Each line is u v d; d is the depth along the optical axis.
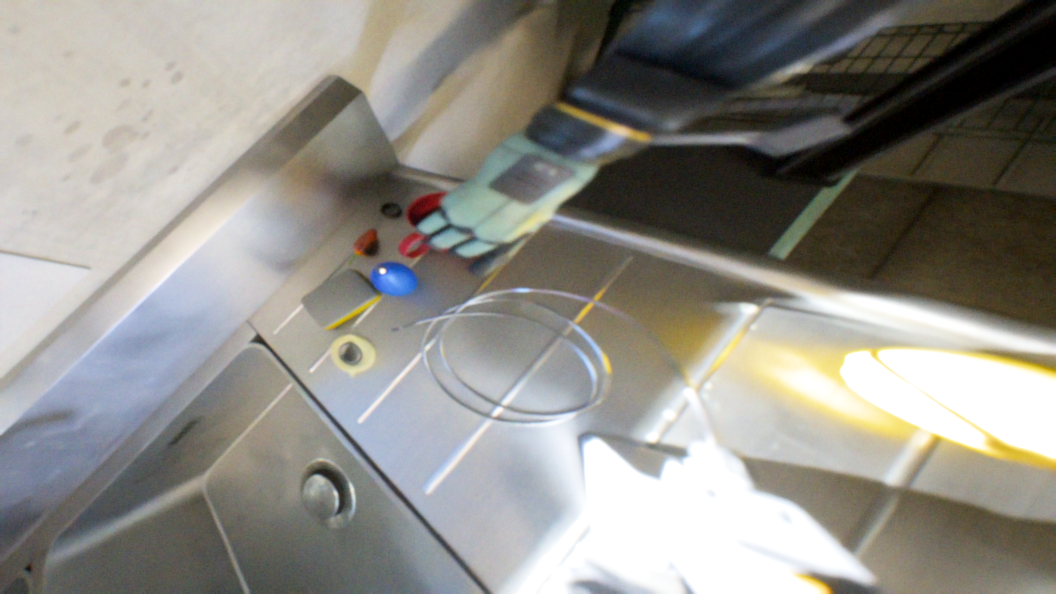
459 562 0.267
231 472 0.658
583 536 0.242
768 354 0.250
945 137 0.795
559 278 0.346
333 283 0.446
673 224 0.772
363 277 0.441
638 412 0.265
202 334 0.463
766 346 0.253
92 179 0.295
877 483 0.201
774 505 0.143
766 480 0.220
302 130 0.378
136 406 0.460
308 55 0.366
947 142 0.791
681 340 0.277
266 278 0.485
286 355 0.447
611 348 0.295
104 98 0.266
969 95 0.462
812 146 0.652
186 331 0.435
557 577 0.145
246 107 0.353
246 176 0.370
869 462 0.206
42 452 0.391
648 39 0.149
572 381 0.294
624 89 0.161
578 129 0.175
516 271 0.370
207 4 0.274
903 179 0.779
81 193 0.296
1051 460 0.159
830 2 0.113
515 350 0.328
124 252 0.359
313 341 0.440
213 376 0.482
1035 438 0.160
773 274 0.262
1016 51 0.407
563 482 0.262
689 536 0.143
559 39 0.791
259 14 0.306
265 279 0.485
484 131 0.821
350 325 0.427
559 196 0.205
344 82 0.385
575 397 0.287
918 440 0.203
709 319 0.276
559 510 0.255
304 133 0.379
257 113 0.366
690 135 0.178
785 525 0.138
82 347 0.346
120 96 0.272
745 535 0.139
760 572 0.129
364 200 0.539
